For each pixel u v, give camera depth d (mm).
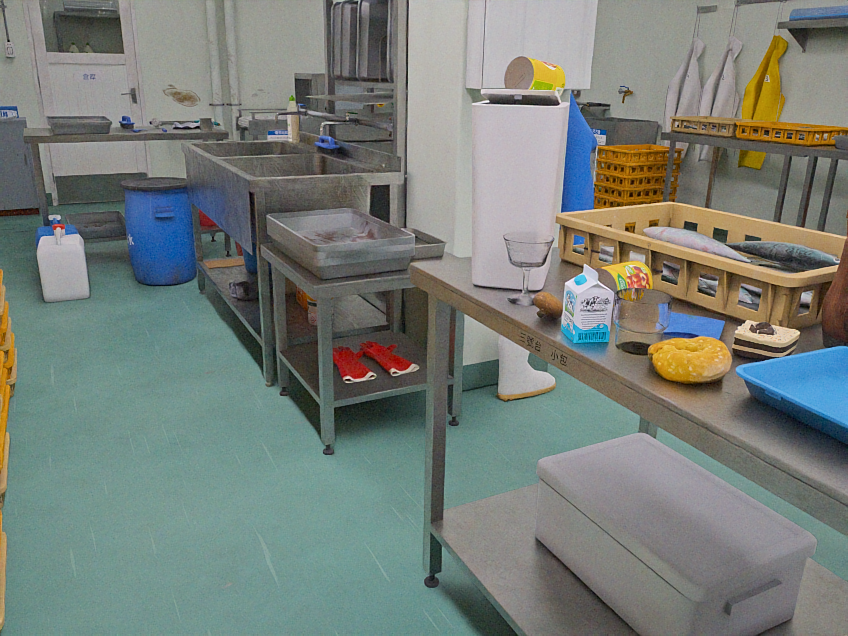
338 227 2807
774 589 1384
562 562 1640
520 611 1488
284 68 7266
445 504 2200
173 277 4313
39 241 4065
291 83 7343
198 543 1999
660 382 1006
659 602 1359
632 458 1699
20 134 6043
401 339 2976
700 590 1275
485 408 2831
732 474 2396
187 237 4306
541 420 2742
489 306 1324
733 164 5800
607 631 1439
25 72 6276
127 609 1752
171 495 2220
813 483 775
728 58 5605
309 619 1731
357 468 2389
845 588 1573
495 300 1352
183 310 3898
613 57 6835
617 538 1445
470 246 2771
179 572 1884
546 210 1356
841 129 4544
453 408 2657
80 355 3272
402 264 2395
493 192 1363
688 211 1749
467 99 2575
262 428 2642
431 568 1821
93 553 1950
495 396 2937
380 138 7223
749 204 5718
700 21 5897
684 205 1762
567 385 3053
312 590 1828
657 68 6371
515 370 2854
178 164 7082
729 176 5850
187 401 2843
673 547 1382
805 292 1301
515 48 2453
